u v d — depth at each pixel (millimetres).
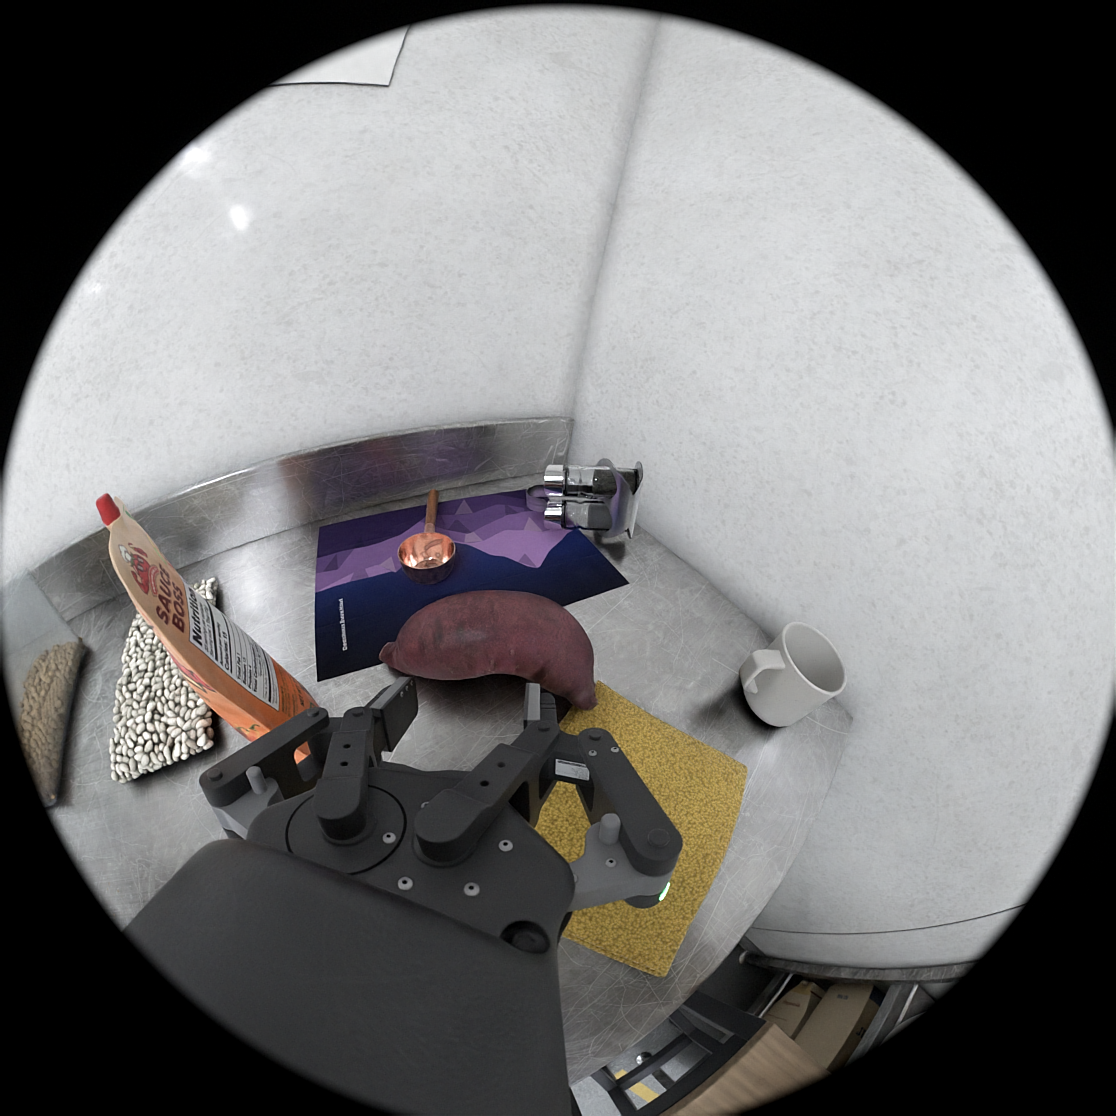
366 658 234
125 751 74
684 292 282
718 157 145
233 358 179
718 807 178
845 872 256
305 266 168
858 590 244
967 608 146
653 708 251
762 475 303
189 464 201
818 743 234
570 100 122
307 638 231
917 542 183
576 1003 79
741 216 180
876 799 231
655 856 51
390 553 332
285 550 301
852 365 182
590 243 314
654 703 255
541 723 107
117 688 98
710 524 379
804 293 184
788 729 246
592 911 123
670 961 96
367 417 331
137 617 150
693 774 198
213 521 245
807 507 271
